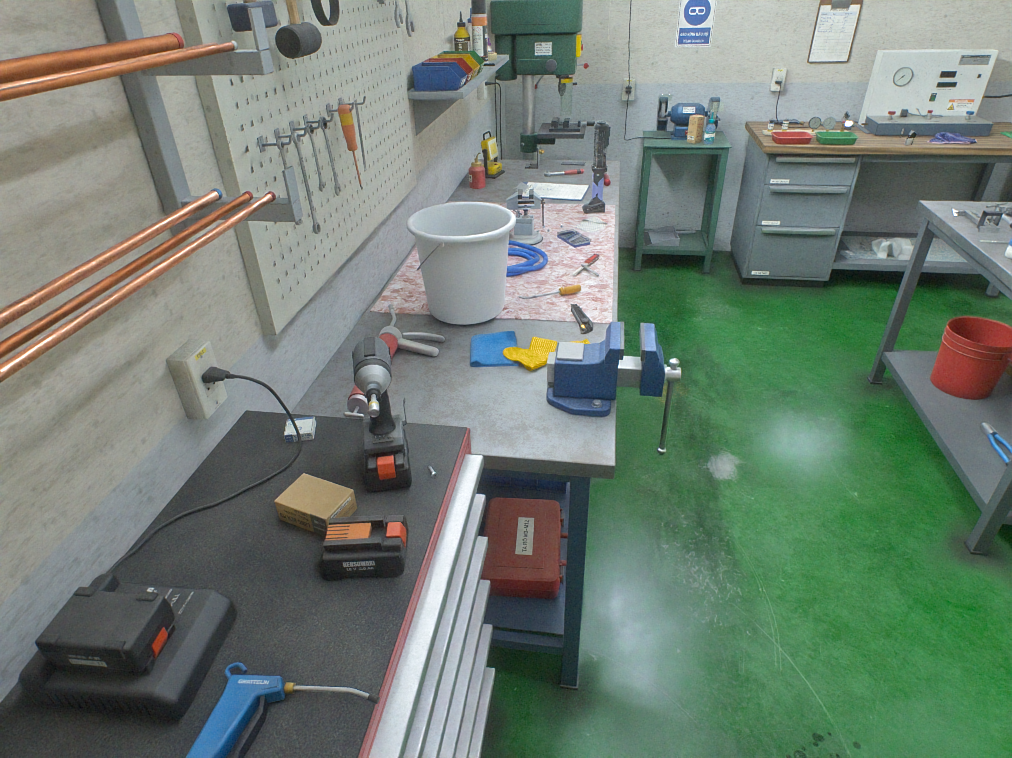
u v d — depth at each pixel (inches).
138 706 28.73
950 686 69.32
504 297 72.62
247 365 50.58
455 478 43.81
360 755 28.04
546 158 168.91
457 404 58.29
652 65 152.96
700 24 146.66
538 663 73.02
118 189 36.06
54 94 31.53
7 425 30.15
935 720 66.30
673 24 147.66
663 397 116.83
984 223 90.85
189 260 42.65
